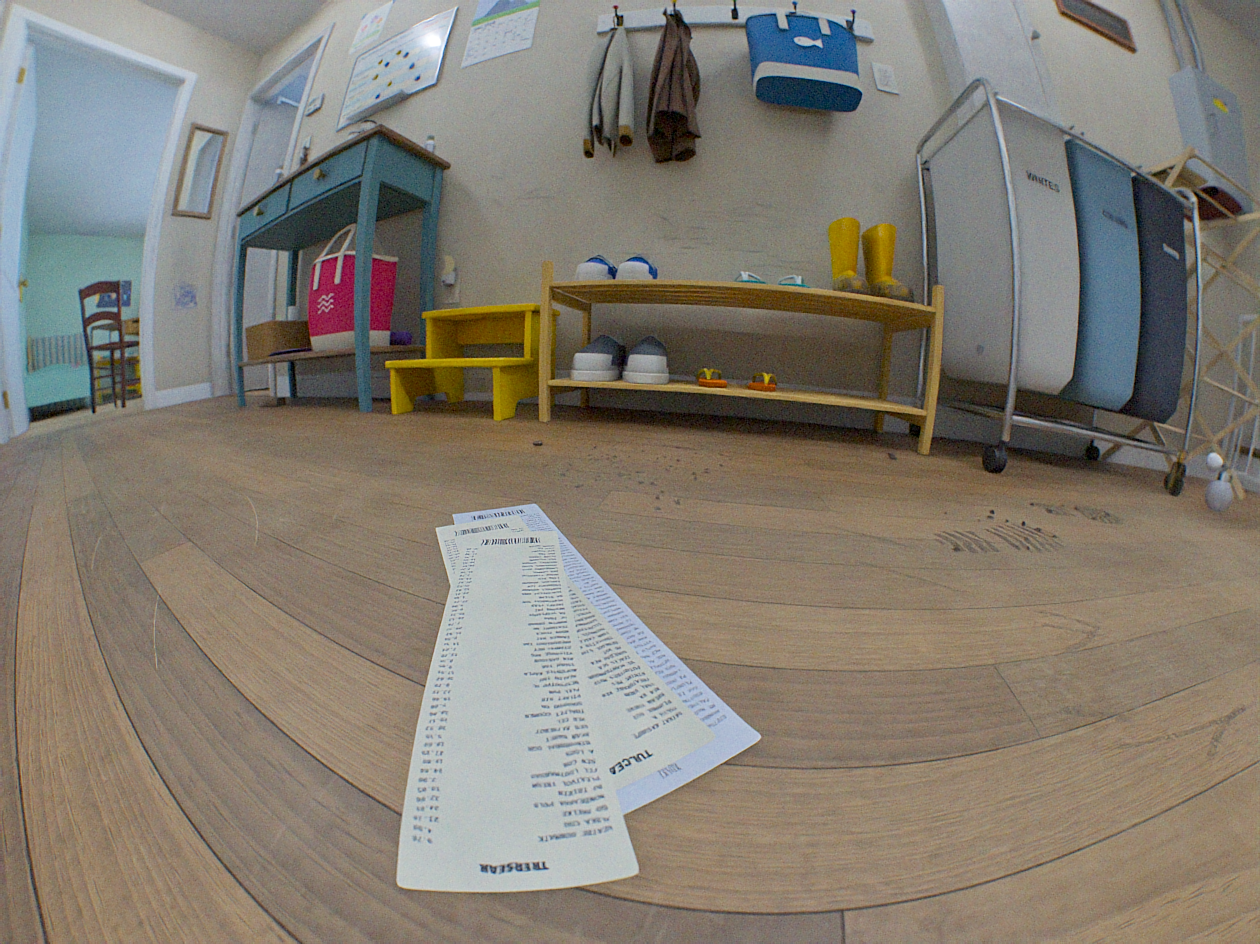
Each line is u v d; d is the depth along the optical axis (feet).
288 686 0.384
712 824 0.298
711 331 3.178
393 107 3.228
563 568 0.803
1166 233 0.892
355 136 2.272
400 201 3.066
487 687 0.468
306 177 2.517
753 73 2.264
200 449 1.545
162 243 3.301
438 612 0.635
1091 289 1.341
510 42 2.788
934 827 0.230
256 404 3.691
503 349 3.616
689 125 2.456
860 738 0.386
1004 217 1.460
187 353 4.489
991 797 0.234
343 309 2.840
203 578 0.542
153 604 0.399
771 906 0.196
